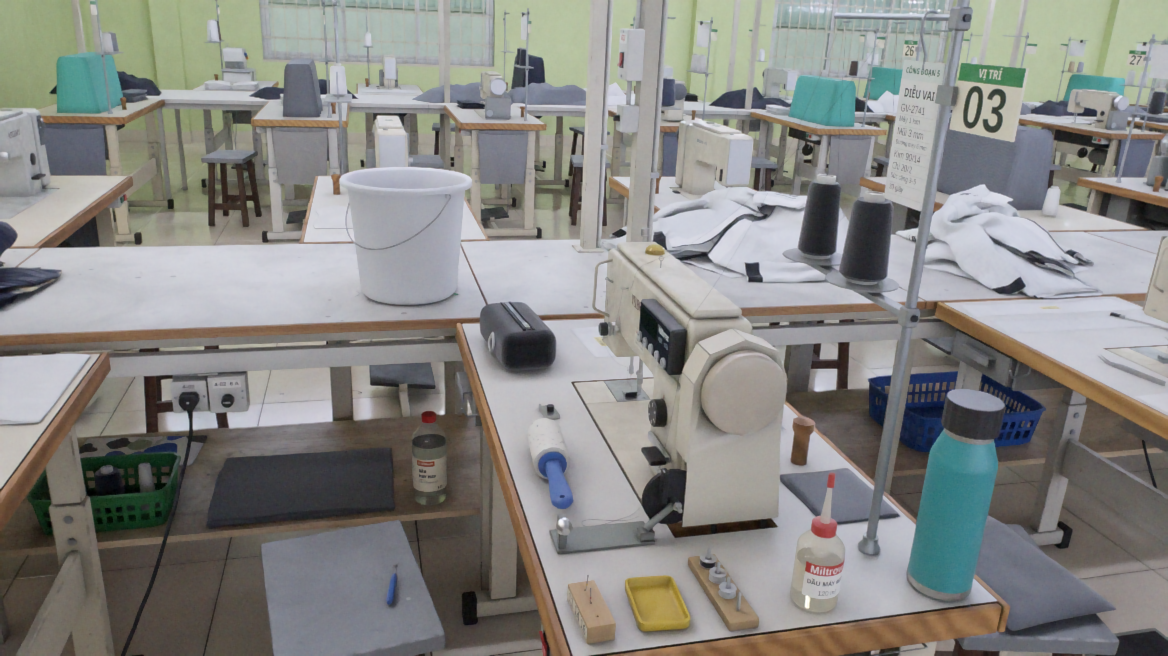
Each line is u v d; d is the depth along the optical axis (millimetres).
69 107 5037
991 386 2891
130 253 2331
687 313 1197
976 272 2419
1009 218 2589
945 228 2572
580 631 973
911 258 2656
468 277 2258
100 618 1786
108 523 2029
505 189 6699
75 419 1476
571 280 2273
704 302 1205
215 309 1937
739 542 1154
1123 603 2311
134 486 2195
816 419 2793
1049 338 2000
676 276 1322
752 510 1184
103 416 3079
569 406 1535
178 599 2157
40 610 1554
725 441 1137
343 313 1949
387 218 1926
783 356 3939
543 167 8559
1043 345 1953
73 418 1467
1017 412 2618
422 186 2161
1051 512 2490
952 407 996
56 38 7677
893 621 1015
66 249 2341
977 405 989
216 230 5656
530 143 5620
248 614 2116
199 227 5711
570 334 1885
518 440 1404
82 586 1735
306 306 1984
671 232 2518
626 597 1034
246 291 2068
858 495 1278
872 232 1096
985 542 1669
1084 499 2828
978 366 2103
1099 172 8826
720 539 1159
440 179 2144
